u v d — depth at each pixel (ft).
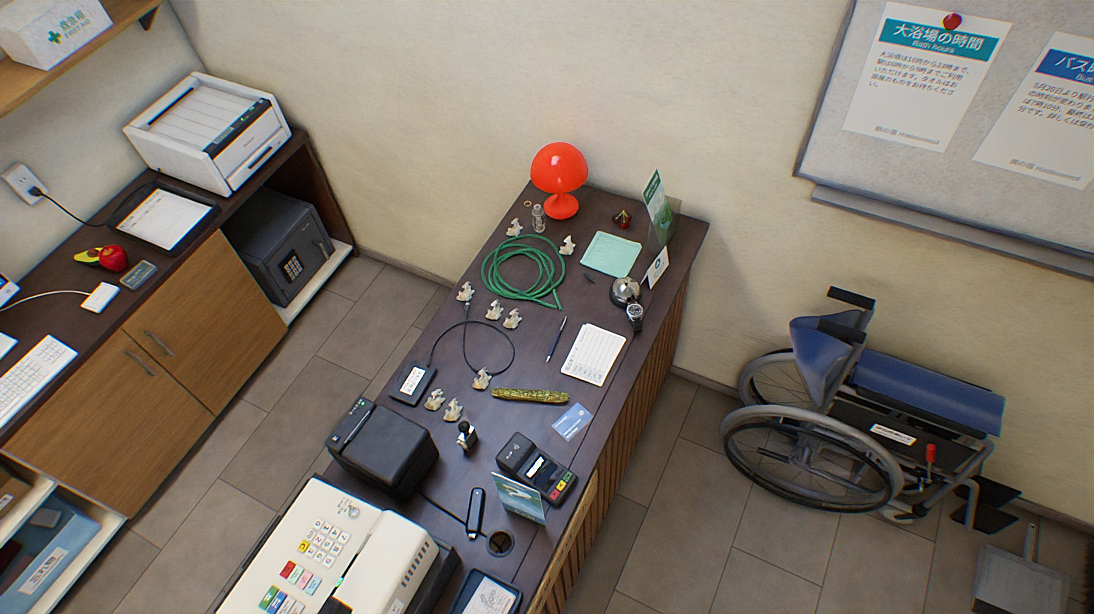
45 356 6.234
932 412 5.431
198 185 7.494
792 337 5.840
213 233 7.248
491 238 6.071
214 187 7.324
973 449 5.577
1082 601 6.418
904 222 4.784
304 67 7.151
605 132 5.830
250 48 7.346
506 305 5.613
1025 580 6.702
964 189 4.588
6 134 6.365
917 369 5.664
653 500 7.501
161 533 7.686
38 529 7.507
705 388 8.278
